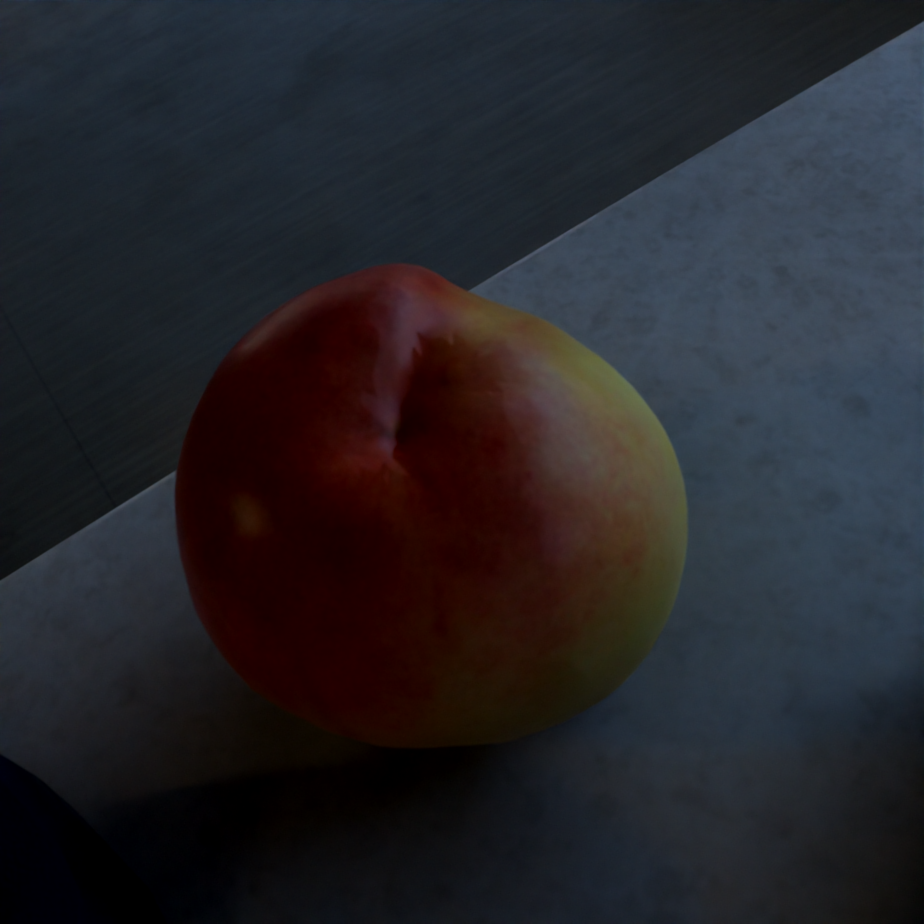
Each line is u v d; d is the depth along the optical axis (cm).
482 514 15.5
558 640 16.2
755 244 27.0
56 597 24.2
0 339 139.9
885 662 20.5
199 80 165.8
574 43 156.8
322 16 170.6
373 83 158.3
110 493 122.8
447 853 19.8
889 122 28.8
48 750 22.1
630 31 156.6
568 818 19.8
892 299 25.4
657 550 17.0
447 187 143.0
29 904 15.5
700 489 23.3
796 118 29.4
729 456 23.6
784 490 23.0
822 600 21.4
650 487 17.0
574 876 19.2
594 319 26.4
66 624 23.7
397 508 15.5
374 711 16.6
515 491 15.6
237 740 21.6
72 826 17.3
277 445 16.2
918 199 27.1
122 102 165.8
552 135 145.9
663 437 18.1
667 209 28.1
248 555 16.1
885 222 26.8
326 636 15.9
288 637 16.2
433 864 19.7
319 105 157.3
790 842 18.9
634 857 19.2
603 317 26.4
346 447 16.1
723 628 21.4
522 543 15.6
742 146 29.0
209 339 134.0
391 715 16.6
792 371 24.6
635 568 16.6
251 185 149.3
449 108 152.4
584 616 16.3
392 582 15.4
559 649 16.3
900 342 24.7
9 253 149.5
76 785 21.5
